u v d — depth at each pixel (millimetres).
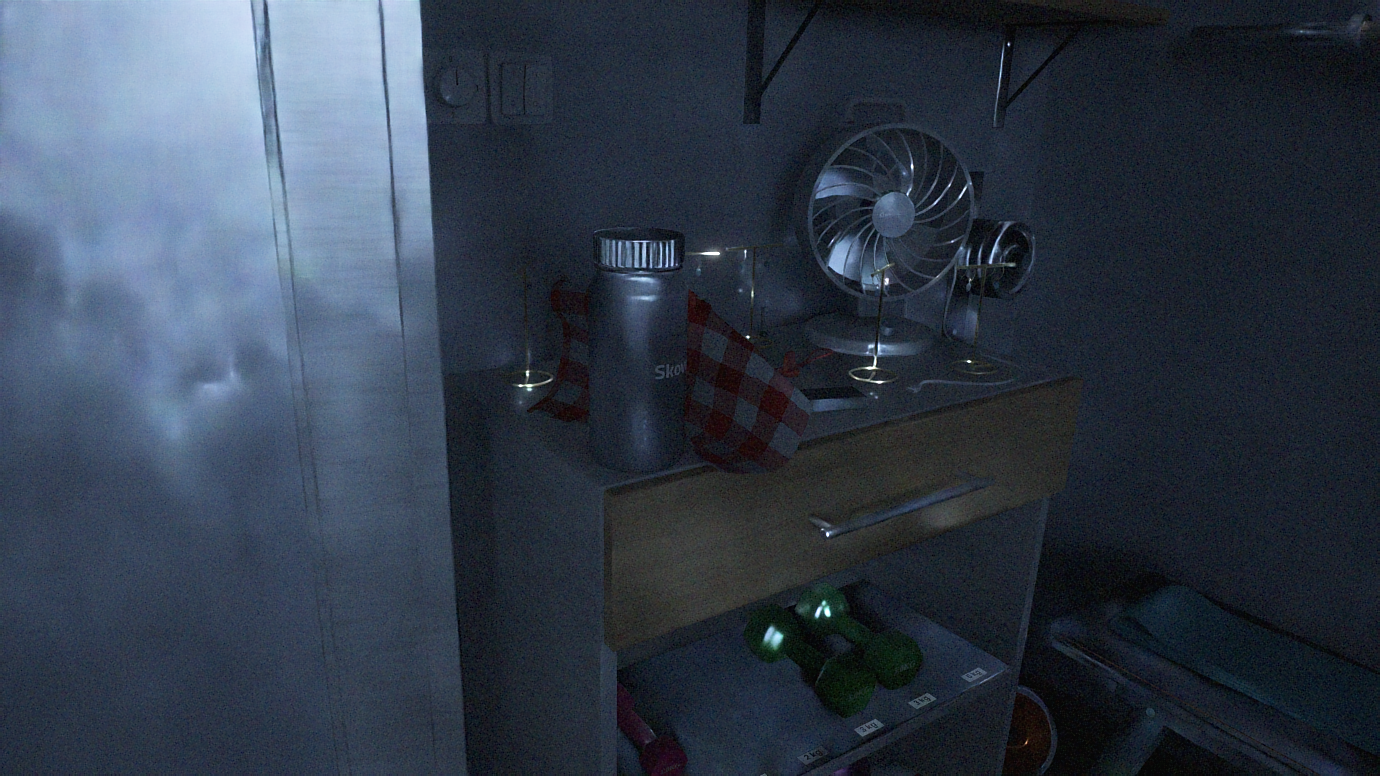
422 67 768
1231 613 1345
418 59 765
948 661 1320
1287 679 1155
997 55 1506
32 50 691
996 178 1591
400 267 812
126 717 876
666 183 1209
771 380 883
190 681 888
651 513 811
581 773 935
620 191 1173
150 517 828
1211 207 1406
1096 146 1546
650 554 823
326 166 775
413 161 789
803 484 914
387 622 925
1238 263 1386
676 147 1202
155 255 765
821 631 1356
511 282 1121
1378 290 1238
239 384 820
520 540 970
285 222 781
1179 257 1460
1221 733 1144
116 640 851
